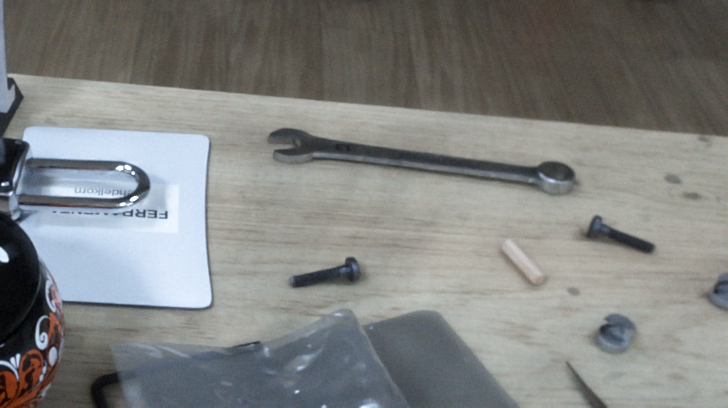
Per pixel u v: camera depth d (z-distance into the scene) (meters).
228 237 0.559
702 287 0.542
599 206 0.593
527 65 2.228
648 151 0.637
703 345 0.510
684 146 0.643
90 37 2.249
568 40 2.320
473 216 0.581
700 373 0.495
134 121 0.641
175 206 0.570
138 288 0.521
